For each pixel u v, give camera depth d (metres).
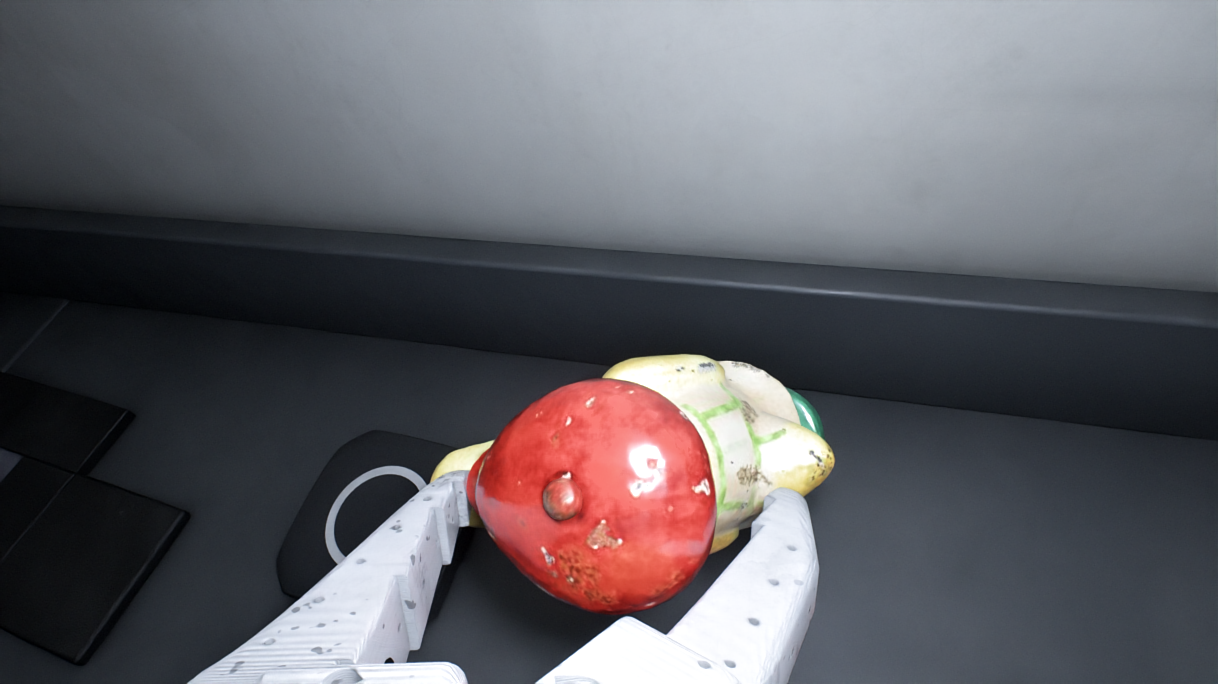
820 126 0.189
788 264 0.229
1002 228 0.201
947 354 0.228
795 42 0.172
